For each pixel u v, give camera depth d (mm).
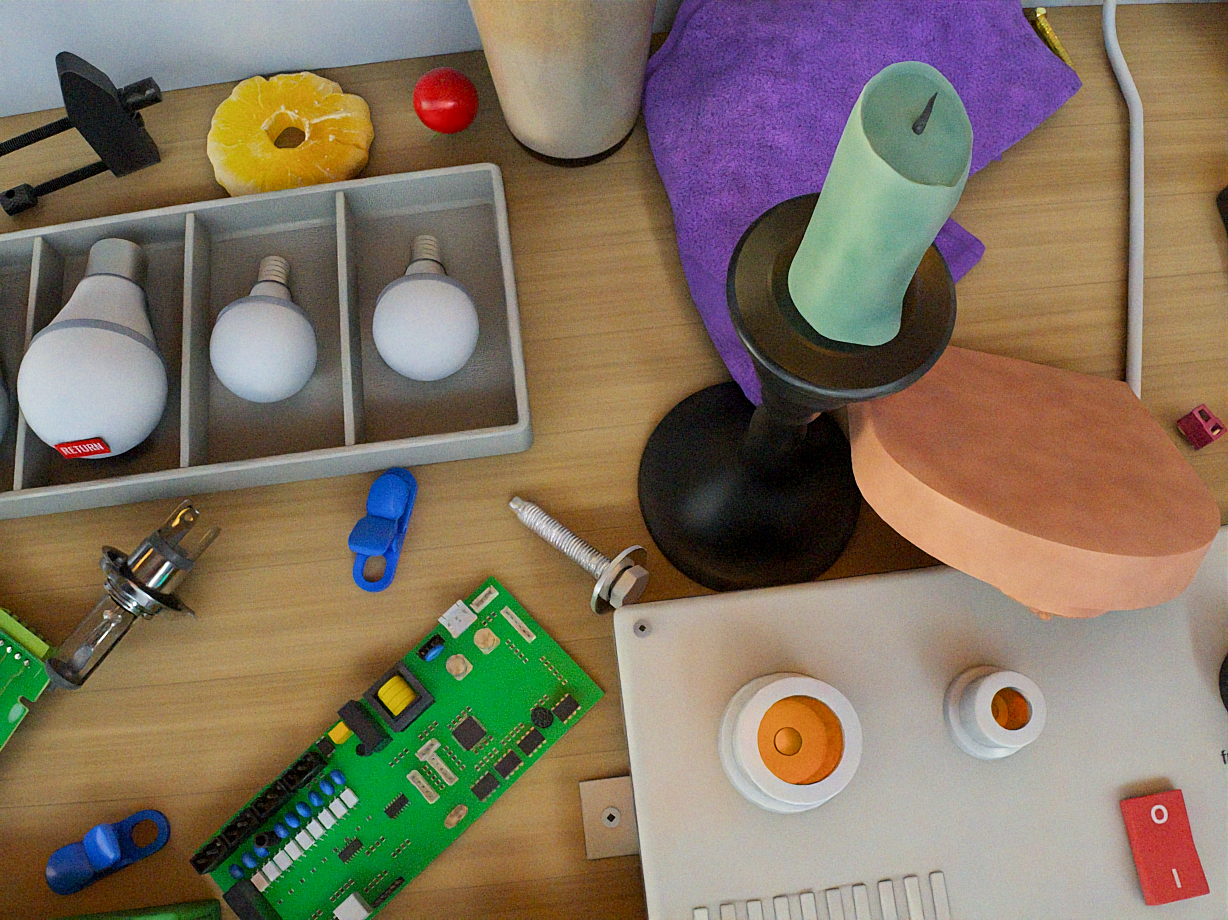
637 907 351
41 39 426
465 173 425
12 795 365
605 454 409
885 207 178
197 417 398
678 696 328
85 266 437
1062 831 311
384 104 469
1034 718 304
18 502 380
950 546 295
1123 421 362
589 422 414
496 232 440
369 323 426
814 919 303
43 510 394
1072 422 353
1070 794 315
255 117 453
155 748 371
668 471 397
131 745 371
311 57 467
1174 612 335
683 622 336
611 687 378
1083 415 361
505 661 379
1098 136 461
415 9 446
